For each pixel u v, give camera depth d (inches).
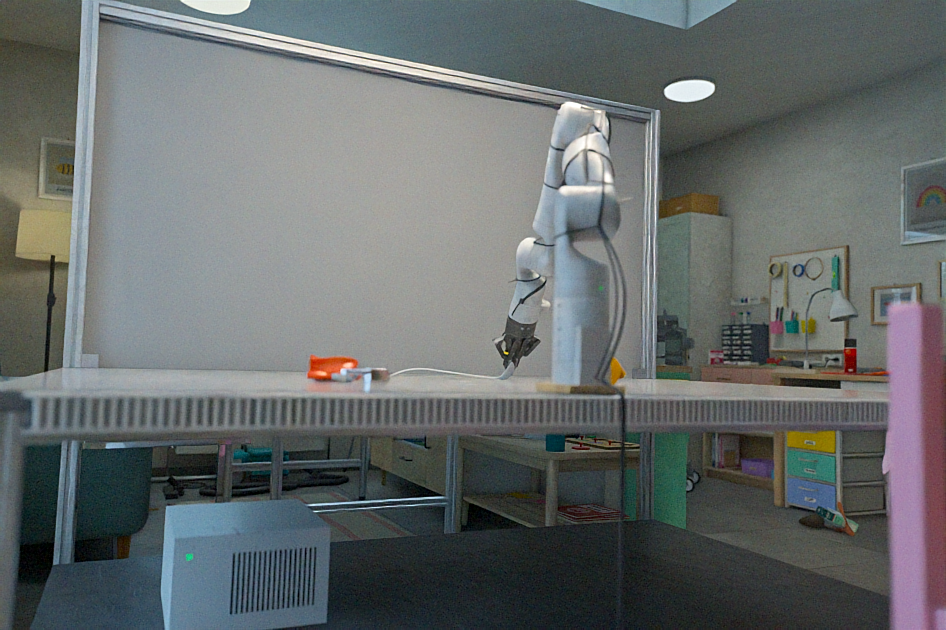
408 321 95.42
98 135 82.06
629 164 110.25
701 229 218.86
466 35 163.82
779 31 158.60
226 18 159.62
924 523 26.72
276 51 89.60
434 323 96.84
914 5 146.89
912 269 174.38
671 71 180.81
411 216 96.18
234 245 87.23
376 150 94.66
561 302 48.78
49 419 33.90
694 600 70.60
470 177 99.78
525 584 73.77
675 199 228.25
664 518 132.82
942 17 151.68
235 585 59.05
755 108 205.13
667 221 225.15
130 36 83.79
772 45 165.41
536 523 113.92
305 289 90.31
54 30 169.28
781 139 210.20
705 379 213.19
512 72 183.79
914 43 163.53
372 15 155.77
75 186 79.55
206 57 86.90
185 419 36.15
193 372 72.15
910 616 26.99
